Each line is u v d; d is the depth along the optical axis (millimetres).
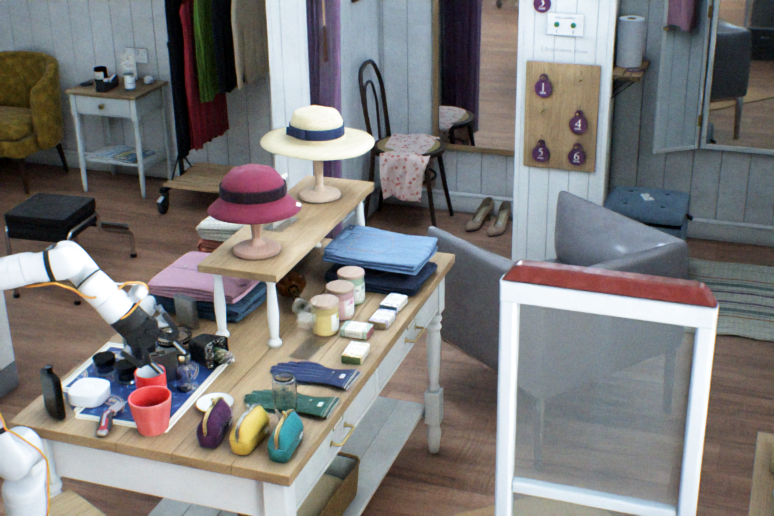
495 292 4097
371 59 6195
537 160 4826
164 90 6769
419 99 6323
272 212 3277
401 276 3745
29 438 2578
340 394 3140
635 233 4343
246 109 6701
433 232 4354
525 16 4635
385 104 6238
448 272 4320
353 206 3782
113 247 6069
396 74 6311
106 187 6907
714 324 1939
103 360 3226
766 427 4399
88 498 4030
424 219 6380
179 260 3724
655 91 5884
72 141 7190
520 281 2030
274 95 5140
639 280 1957
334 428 3145
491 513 3914
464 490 4048
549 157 4815
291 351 3367
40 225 5317
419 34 6180
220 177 6559
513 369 2103
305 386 3181
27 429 2598
